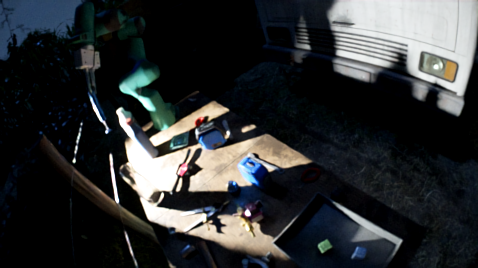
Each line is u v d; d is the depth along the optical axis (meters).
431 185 0.973
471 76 1.441
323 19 1.510
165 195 0.740
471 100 1.231
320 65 1.786
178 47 3.269
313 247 0.438
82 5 0.505
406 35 0.985
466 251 0.409
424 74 1.002
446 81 0.848
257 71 3.213
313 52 1.833
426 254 0.632
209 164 0.814
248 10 4.318
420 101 1.082
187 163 0.854
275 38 2.162
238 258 0.476
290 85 2.617
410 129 1.333
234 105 2.639
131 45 0.993
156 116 1.078
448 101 0.855
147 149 0.900
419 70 1.017
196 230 0.585
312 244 0.446
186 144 0.932
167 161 0.901
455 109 0.821
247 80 3.073
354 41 1.393
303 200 0.569
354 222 0.448
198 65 4.306
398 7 0.920
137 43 1.009
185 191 0.733
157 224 0.634
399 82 1.176
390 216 0.412
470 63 0.629
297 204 0.565
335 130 1.789
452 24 0.635
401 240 0.313
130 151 1.057
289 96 2.435
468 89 1.349
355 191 0.525
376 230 0.384
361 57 1.423
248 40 4.552
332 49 1.629
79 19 0.508
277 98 2.468
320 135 1.808
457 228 0.597
